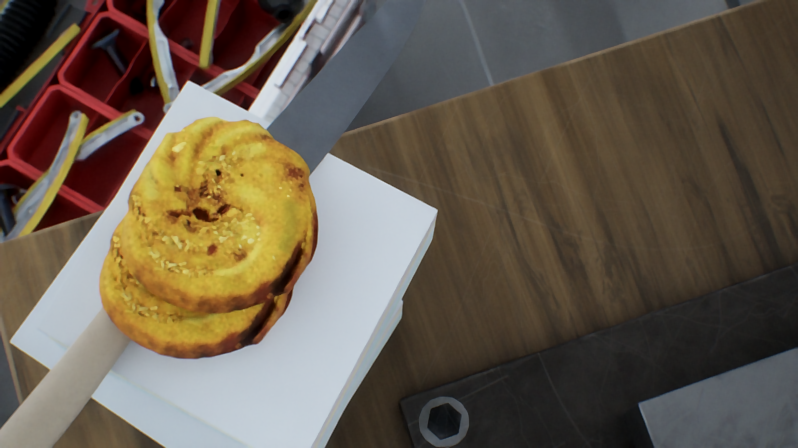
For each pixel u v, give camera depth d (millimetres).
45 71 1441
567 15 1474
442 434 543
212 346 388
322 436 418
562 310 577
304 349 405
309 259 395
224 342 389
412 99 1444
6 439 383
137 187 386
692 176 593
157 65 1369
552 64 1459
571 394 556
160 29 1411
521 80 602
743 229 588
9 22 1400
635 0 1481
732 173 594
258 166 393
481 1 1475
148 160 419
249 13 1447
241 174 393
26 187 1401
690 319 565
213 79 1363
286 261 386
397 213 419
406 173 590
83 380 390
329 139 425
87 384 391
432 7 1472
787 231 588
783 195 592
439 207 586
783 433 520
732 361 561
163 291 378
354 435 561
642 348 561
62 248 577
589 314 576
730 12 614
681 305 566
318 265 412
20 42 1406
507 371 557
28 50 1420
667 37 609
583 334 574
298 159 398
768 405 523
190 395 401
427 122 596
